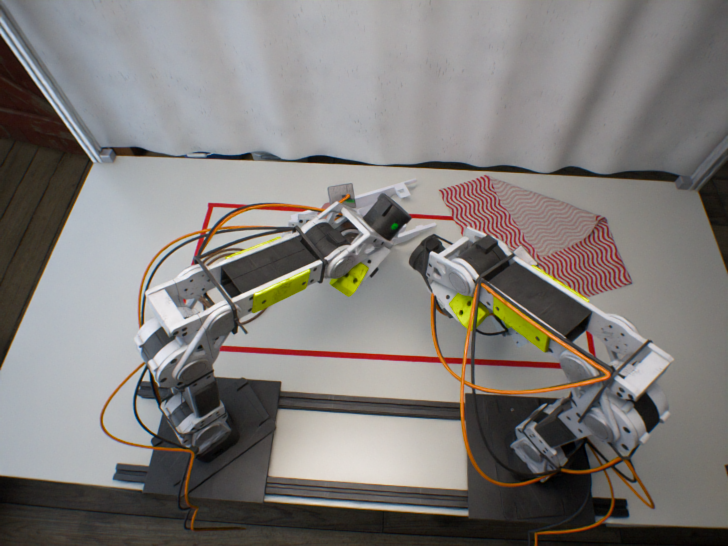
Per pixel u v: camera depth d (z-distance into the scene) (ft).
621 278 3.509
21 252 6.714
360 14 2.918
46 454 2.934
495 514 2.650
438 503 2.700
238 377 3.182
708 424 2.994
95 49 3.284
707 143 3.687
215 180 4.042
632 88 3.291
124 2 2.976
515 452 2.598
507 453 2.756
